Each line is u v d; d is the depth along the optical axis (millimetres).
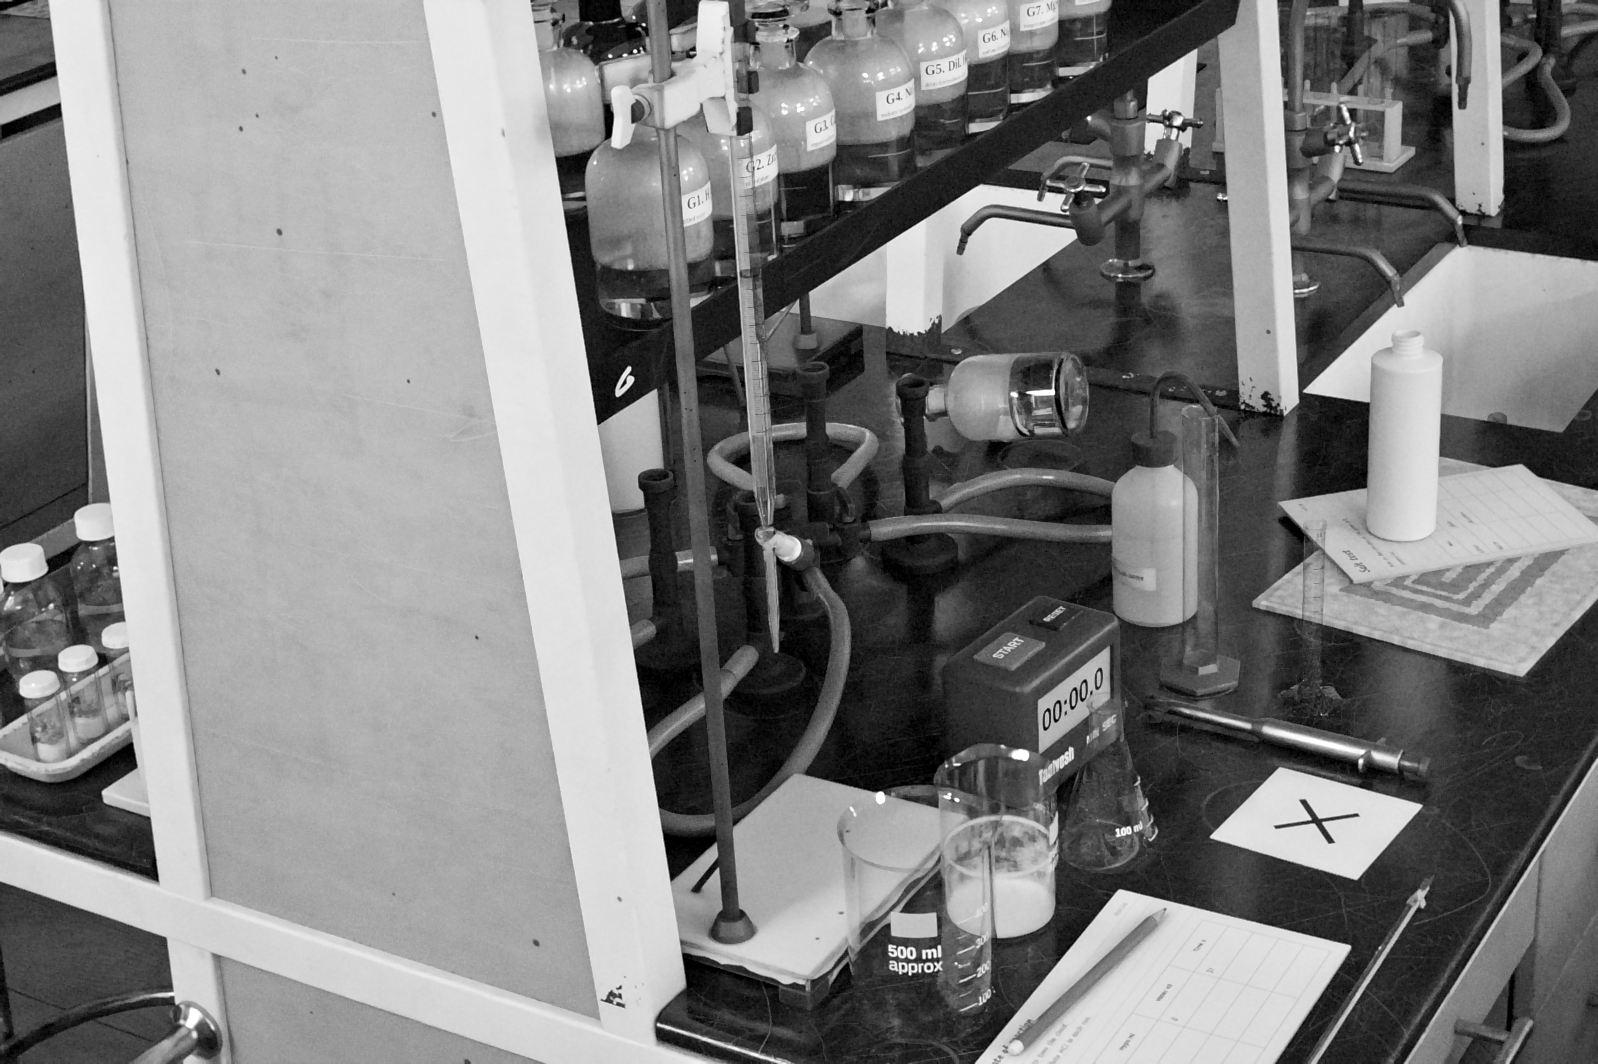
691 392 1445
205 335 1545
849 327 2492
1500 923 1725
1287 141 2518
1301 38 2485
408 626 1552
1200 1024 1518
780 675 1907
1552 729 1797
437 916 1640
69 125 1525
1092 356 2455
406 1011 1678
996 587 2040
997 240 3016
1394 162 2887
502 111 1359
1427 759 1742
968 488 2116
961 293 3064
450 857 1612
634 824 1527
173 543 1631
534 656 1508
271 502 1571
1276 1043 1497
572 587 1461
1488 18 2662
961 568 2074
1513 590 1975
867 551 2111
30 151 3706
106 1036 2982
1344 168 2909
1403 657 1901
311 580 1580
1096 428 2304
